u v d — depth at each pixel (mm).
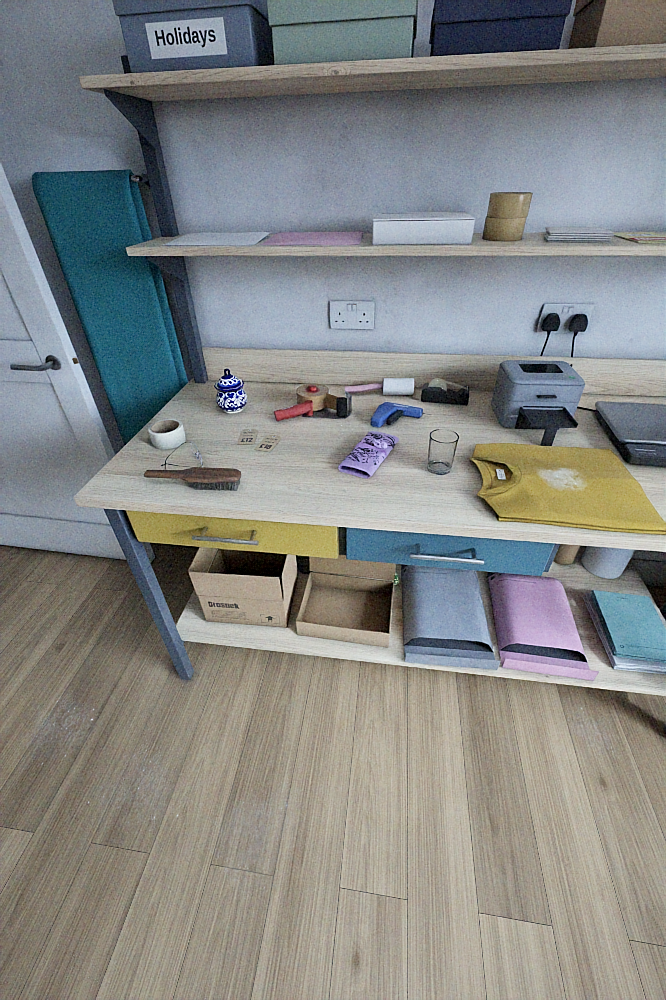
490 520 932
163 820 1265
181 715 1507
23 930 1087
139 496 1027
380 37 836
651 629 1423
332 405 1349
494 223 1051
